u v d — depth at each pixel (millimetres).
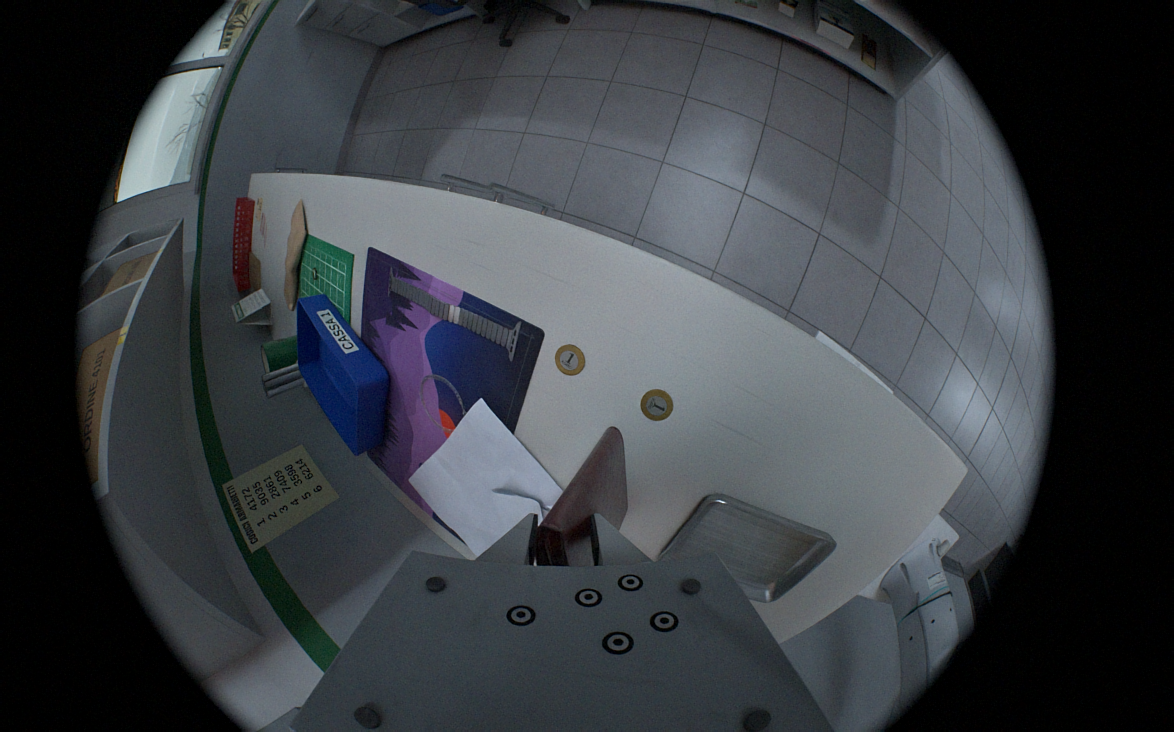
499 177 1159
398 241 271
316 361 412
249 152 855
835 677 176
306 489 356
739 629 51
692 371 189
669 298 183
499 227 219
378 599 60
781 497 179
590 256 197
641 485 227
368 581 290
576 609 68
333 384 406
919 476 114
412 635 51
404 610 59
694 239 929
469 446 293
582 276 203
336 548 306
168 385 205
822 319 797
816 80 504
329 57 881
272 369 387
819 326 808
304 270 396
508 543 129
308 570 251
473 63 1025
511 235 217
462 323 252
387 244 280
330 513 349
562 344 224
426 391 303
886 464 132
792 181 716
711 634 52
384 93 1302
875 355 716
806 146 644
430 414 311
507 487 289
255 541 226
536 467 260
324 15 473
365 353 321
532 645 54
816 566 157
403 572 76
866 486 143
